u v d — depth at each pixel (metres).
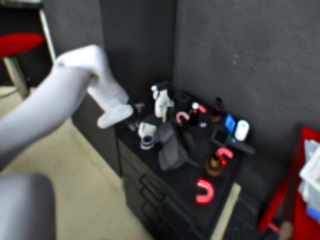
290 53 0.646
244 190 0.997
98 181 1.037
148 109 0.985
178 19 0.918
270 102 0.749
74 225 0.852
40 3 0.877
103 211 0.913
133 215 0.913
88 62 0.381
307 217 0.400
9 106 1.467
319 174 0.468
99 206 0.930
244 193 1.005
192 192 0.562
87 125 1.050
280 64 0.679
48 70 1.472
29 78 1.303
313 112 0.659
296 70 0.651
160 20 0.834
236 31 0.747
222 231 0.895
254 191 0.956
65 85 0.285
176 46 0.985
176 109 0.898
